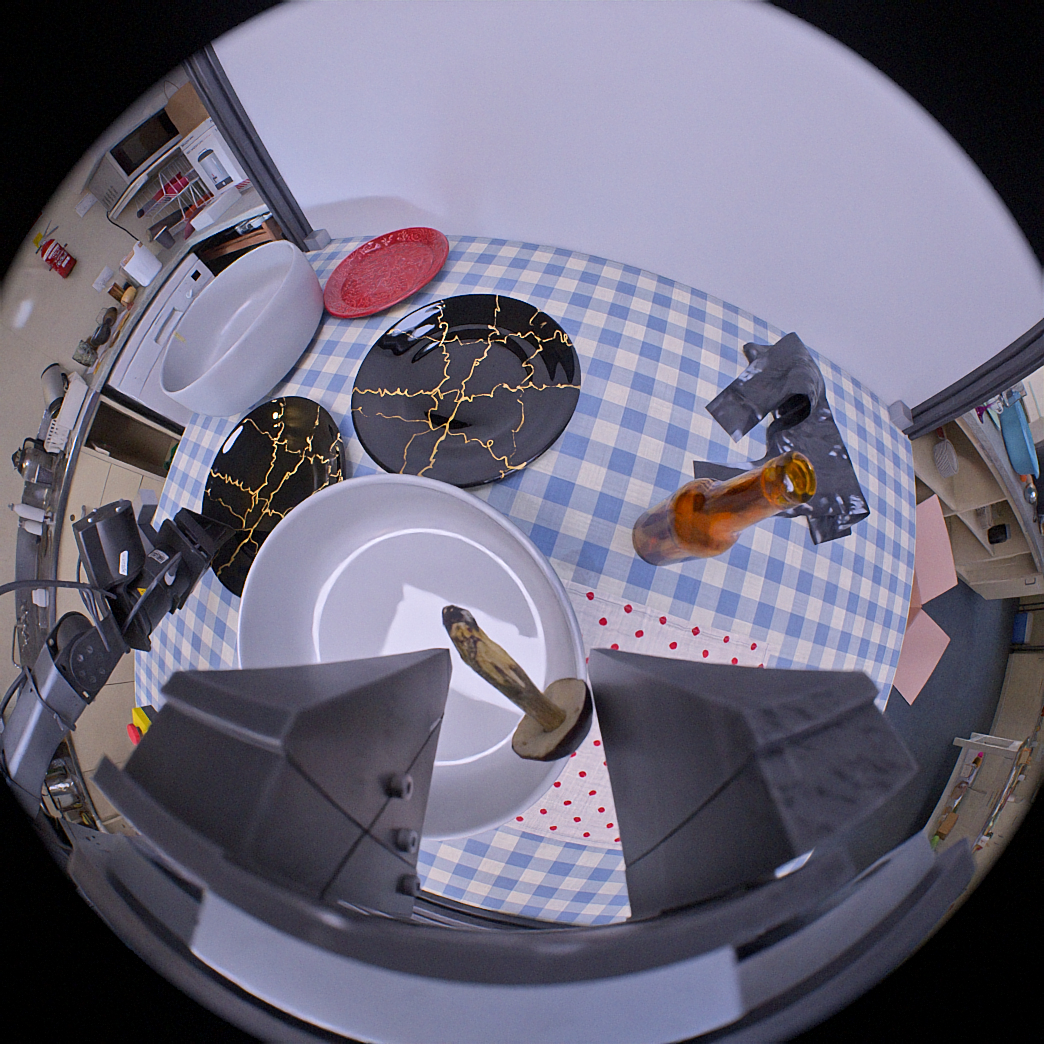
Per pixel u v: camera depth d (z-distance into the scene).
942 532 0.598
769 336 0.391
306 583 0.308
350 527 0.314
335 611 0.320
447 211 0.392
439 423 0.372
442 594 0.320
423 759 0.073
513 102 0.185
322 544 0.304
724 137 0.155
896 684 0.580
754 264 0.312
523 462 0.334
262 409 0.367
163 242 0.499
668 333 0.392
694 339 0.390
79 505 0.483
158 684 0.333
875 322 0.259
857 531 0.337
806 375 0.311
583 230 0.379
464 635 0.112
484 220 0.402
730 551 0.343
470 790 0.256
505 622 0.312
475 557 0.323
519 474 0.366
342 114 0.181
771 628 0.325
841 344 0.339
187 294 0.662
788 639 0.321
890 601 0.316
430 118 0.213
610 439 0.369
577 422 0.373
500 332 0.384
